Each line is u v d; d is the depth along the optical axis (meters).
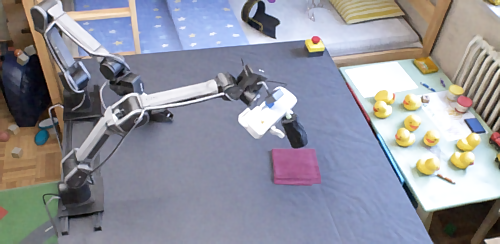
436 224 2.438
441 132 2.190
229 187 1.660
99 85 1.987
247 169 1.719
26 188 2.444
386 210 1.628
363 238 1.547
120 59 1.600
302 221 1.580
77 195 1.518
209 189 1.649
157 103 1.390
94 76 2.024
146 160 1.723
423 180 1.990
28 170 2.537
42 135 2.655
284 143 1.816
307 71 2.123
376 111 2.208
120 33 2.611
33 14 1.572
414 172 2.018
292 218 1.586
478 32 2.465
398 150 2.100
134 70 2.065
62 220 1.511
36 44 2.174
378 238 1.550
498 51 2.350
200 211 1.586
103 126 1.382
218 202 1.614
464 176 2.017
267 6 2.924
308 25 2.809
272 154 1.771
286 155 1.769
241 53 2.187
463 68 2.613
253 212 1.594
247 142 1.810
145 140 1.790
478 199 1.938
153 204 1.595
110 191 1.622
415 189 1.955
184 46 2.510
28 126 2.745
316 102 1.985
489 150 2.129
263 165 1.736
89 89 1.967
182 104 1.424
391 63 2.527
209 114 1.903
